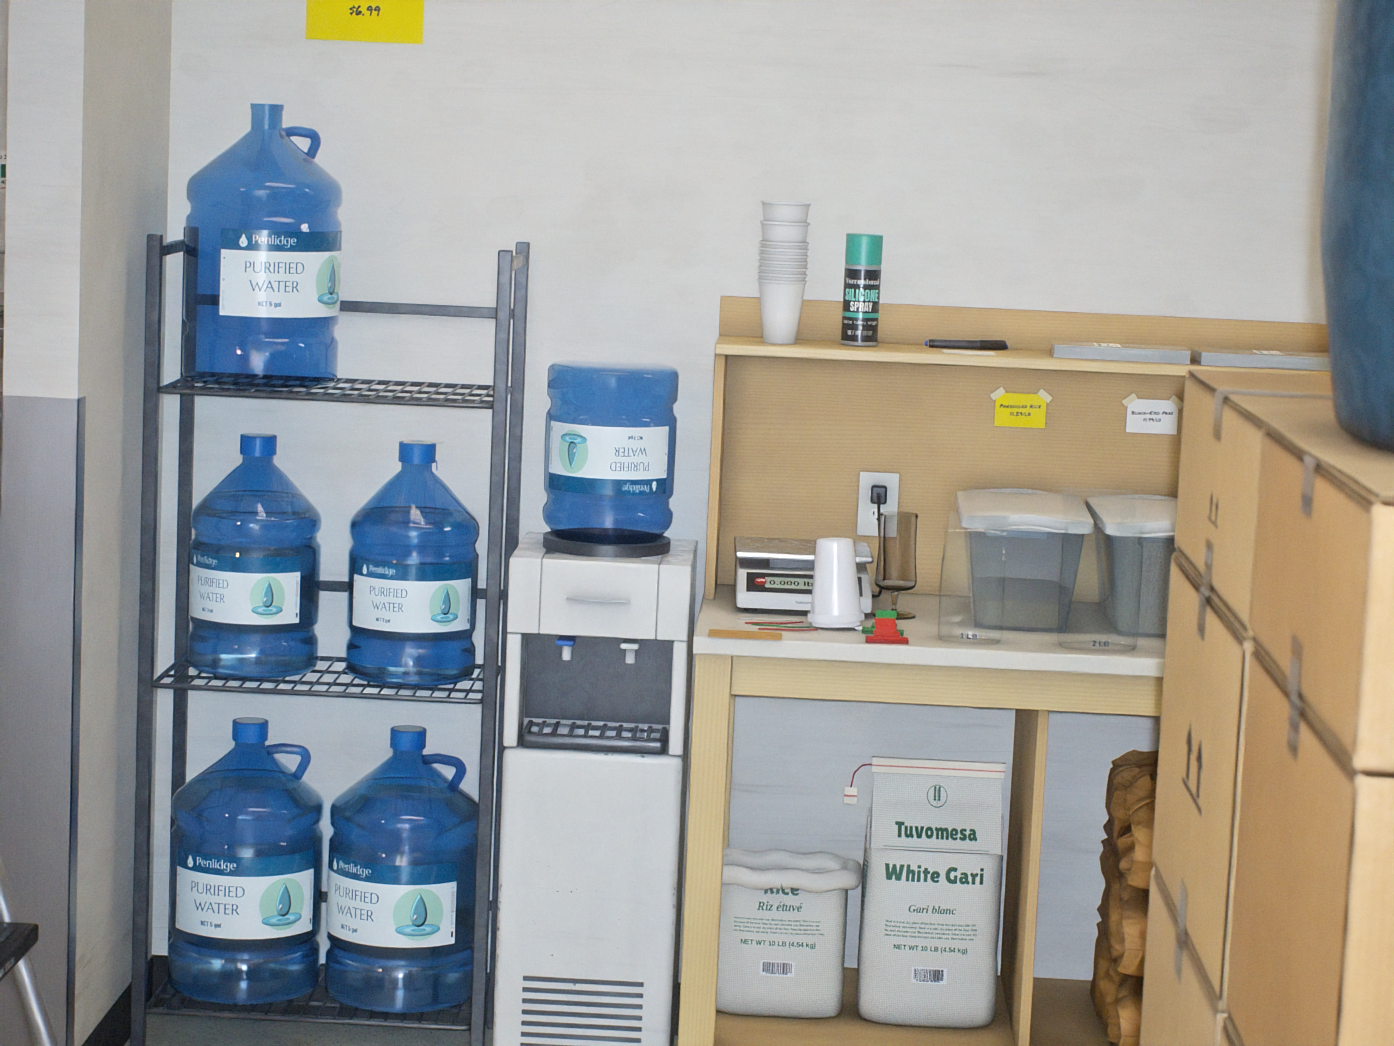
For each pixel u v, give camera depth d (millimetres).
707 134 5612
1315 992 2064
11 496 5052
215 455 5722
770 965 5432
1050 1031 5442
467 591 5506
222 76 5630
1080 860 5764
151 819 5787
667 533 5711
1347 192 2183
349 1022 5497
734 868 5401
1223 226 5601
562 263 5653
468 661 5534
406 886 5494
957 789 5440
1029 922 5244
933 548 5673
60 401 5029
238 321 5688
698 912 5222
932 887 5394
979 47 5575
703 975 5236
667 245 5641
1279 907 2228
